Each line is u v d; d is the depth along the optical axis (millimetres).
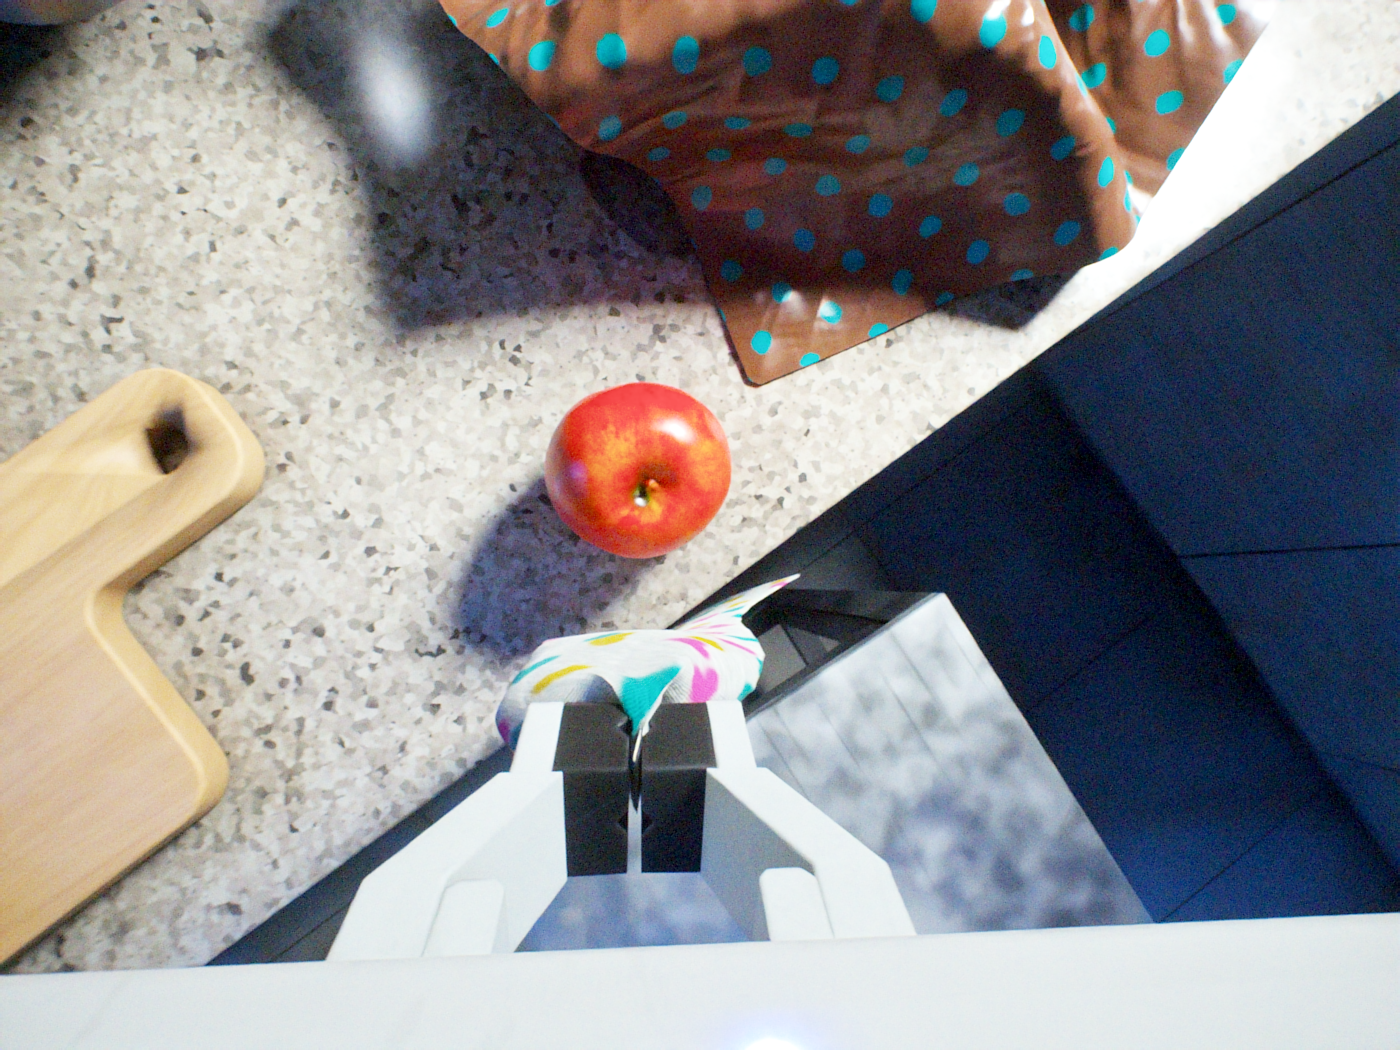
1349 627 903
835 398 288
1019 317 295
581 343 283
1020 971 51
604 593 279
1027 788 440
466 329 280
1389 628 852
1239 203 303
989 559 1215
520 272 282
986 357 293
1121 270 298
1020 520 1222
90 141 274
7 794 246
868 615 509
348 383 276
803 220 276
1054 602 1219
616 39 204
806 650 980
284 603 271
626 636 141
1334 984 51
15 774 247
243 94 279
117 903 263
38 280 271
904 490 1211
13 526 250
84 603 251
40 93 274
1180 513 1040
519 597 277
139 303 273
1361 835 1235
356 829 269
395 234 280
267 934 1116
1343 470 776
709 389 285
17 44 274
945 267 282
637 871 423
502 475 279
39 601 250
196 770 251
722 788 81
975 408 1225
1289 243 678
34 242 271
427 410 278
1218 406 864
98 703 250
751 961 51
